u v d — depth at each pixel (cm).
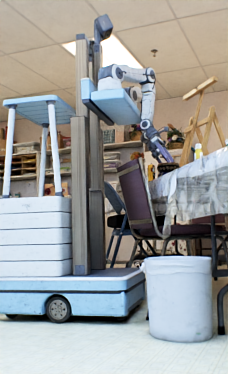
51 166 677.1
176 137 608.2
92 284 203.7
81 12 369.9
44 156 269.2
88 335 183.0
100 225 246.8
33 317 225.7
